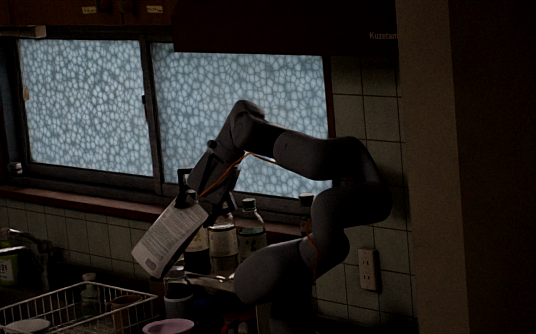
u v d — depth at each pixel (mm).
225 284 3338
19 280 4159
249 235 3247
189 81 3618
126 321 3449
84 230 3960
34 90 4197
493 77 2086
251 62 3434
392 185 3073
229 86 3510
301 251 2846
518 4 2117
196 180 3148
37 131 4228
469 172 2062
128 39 3814
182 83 3640
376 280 3149
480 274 2098
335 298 3273
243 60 3454
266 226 3407
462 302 2088
